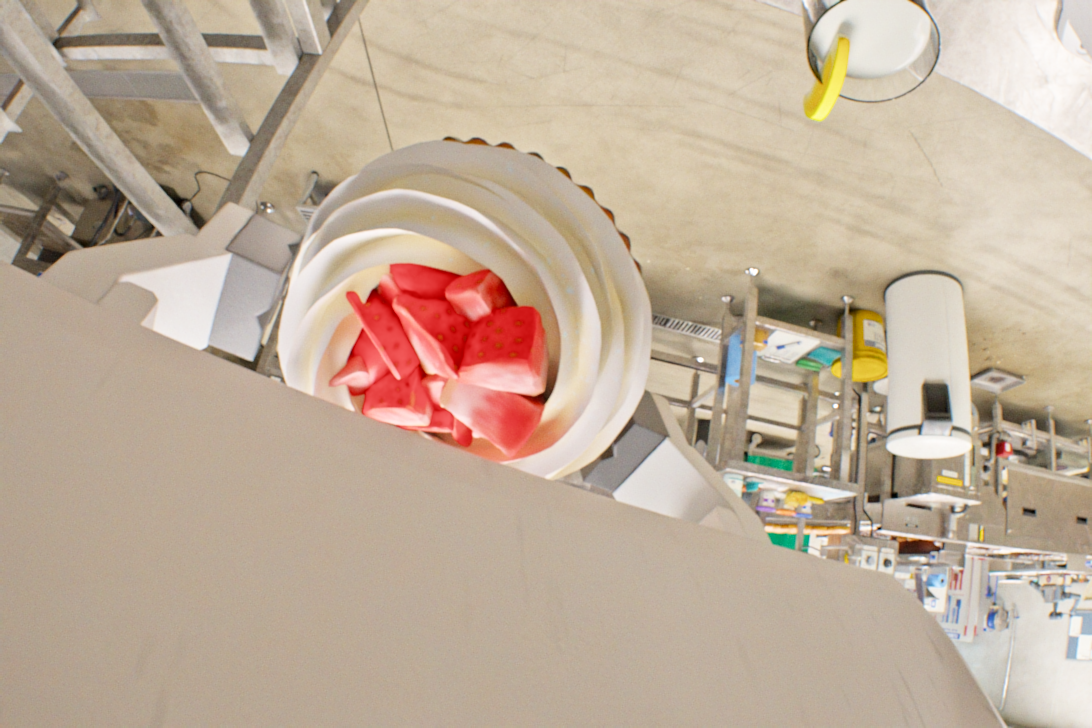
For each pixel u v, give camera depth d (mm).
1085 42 213
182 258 63
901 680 64
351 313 83
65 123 289
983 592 6151
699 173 1769
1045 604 4903
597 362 78
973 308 1980
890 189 1544
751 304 2174
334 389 85
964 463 2143
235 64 1673
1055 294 1676
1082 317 1726
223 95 432
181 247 64
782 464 4409
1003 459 2599
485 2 1308
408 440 52
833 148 1474
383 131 1929
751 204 1843
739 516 92
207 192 2646
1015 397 2626
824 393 2560
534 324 73
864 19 204
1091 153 316
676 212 2010
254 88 1791
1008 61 289
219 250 69
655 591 53
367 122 1893
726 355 2405
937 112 1203
